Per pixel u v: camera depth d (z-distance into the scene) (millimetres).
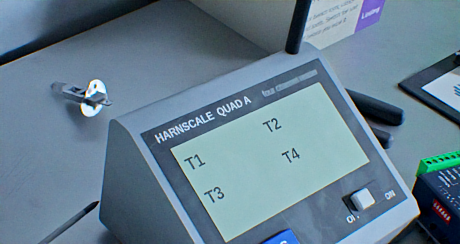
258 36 696
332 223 501
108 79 633
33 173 544
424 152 628
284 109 521
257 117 508
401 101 673
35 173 544
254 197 483
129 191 482
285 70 536
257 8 686
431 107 674
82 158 562
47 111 593
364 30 748
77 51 654
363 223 512
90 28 716
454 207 541
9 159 550
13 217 513
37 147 563
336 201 510
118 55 658
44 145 566
